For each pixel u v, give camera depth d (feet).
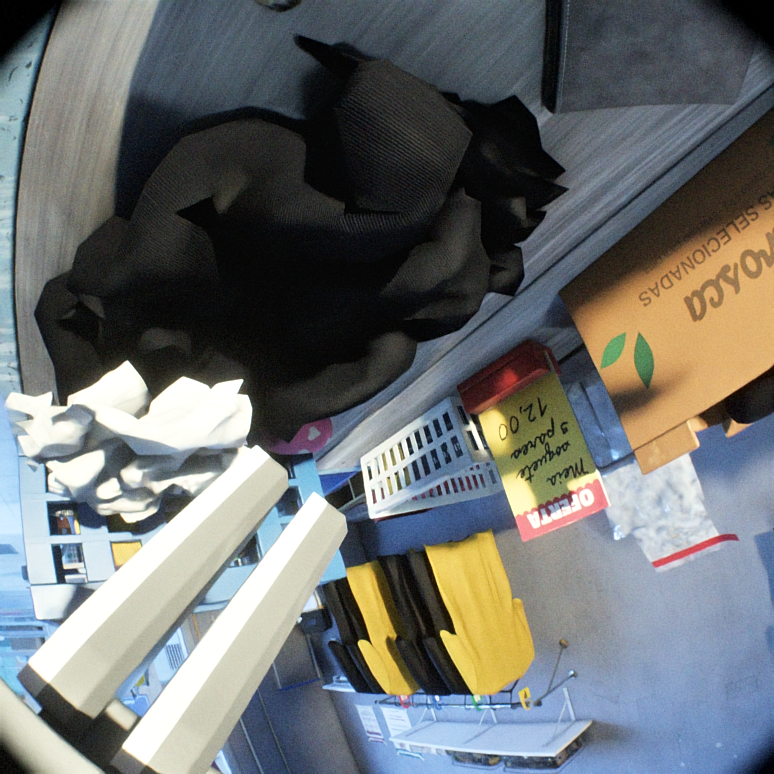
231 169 0.513
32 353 0.787
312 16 0.424
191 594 0.176
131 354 0.683
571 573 5.859
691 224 0.922
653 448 1.055
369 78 0.391
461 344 1.418
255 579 0.198
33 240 0.556
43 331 0.645
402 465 1.955
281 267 0.732
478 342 1.441
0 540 8.238
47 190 0.493
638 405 1.090
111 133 0.470
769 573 3.640
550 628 6.058
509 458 1.640
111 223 0.528
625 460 1.728
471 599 5.677
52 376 0.885
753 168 0.747
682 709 4.186
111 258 0.527
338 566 1.444
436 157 0.467
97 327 0.674
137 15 0.329
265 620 0.184
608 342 1.156
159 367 0.804
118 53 0.366
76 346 0.652
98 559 1.018
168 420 0.636
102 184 0.539
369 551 9.551
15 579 12.867
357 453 2.107
